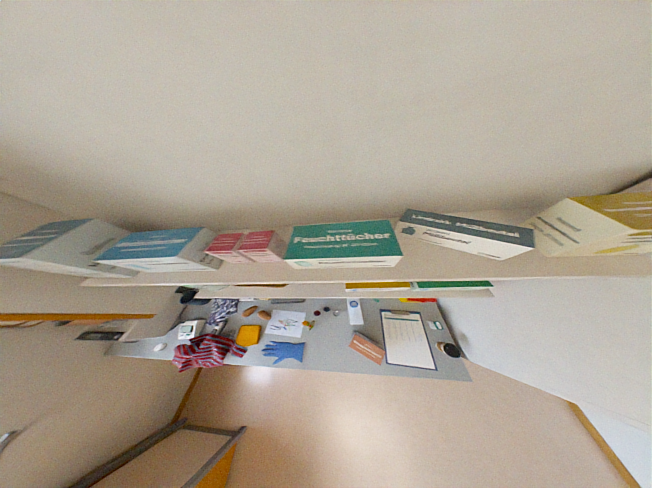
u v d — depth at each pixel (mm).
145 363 1073
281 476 971
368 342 630
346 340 760
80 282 376
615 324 277
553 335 366
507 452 914
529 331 415
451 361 649
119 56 137
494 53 133
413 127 186
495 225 228
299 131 192
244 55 136
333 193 289
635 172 238
